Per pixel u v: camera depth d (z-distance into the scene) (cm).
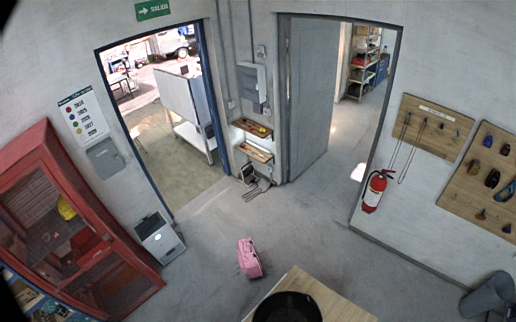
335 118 438.2
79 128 126.2
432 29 96.1
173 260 211.6
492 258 123.1
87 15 98.6
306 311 97.1
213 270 205.1
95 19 104.7
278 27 177.6
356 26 424.8
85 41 106.2
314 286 113.6
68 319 102.8
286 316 100.0
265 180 308.3
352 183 296.6
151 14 136.1
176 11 151.0
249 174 304.4
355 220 226.7
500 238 113.0
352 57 467.9
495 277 118.7
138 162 180.8
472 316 130.3
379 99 512.2
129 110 526.0
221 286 191.5
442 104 114.3
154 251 186.0
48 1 70.5
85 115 127.1
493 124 92.6
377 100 507.3
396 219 186.1
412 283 177.8
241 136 283.4
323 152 350.1
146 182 195.1
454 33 88.2
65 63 100.7
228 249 225.3
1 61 58.5
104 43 118.3
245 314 169.6
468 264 144.6
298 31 186.6
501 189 100.5
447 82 105.6
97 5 100.7
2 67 60.8
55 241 96.1
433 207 152.0
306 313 97.8
